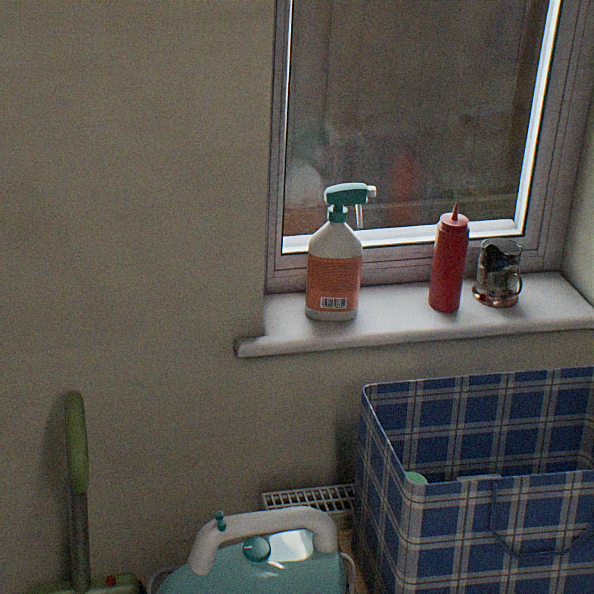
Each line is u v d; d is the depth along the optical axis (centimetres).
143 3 153.2
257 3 155.8
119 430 186.5
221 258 174.3
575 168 191.2
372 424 162.5
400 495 152.6
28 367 177.9
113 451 188.3
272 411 189.8
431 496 149.5
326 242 178.6
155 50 156.7
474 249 196.5
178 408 186.4
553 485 151.7
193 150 164.9
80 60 155.6
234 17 156.3
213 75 159.8
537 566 158.1
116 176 164.8
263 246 174.5
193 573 156.5
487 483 149.9
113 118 160.4
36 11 151.4
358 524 174.7
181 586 157.0
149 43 156.0
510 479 150.2
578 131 188.0
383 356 188.1
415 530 152.0
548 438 177.7
